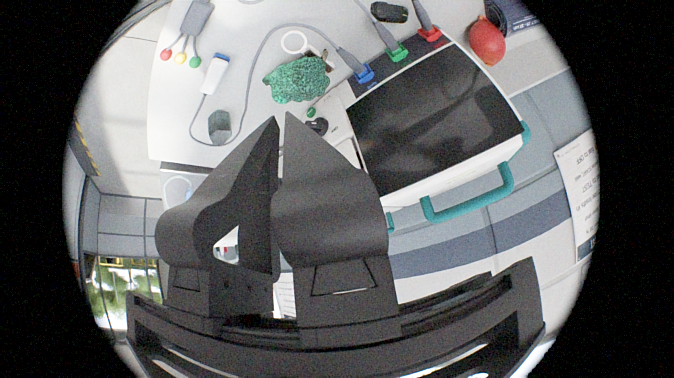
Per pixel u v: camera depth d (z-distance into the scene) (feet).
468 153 0.460
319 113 0.947
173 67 0.455
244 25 0.443
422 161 0.570
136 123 2.545
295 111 1.045
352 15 0.505
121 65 1.081
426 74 0.552
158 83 0.475
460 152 0.479
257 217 0.237
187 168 1.288
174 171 1.181
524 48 0.434
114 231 3.903
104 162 2.635
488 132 0.409
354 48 0.684
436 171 0.535
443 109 0.516
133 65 1.319
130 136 2.725
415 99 0.588
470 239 0.882
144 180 4.761
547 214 0.513
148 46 1.246
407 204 0.888
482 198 0.578
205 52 0.480
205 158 1.193
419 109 0.579
